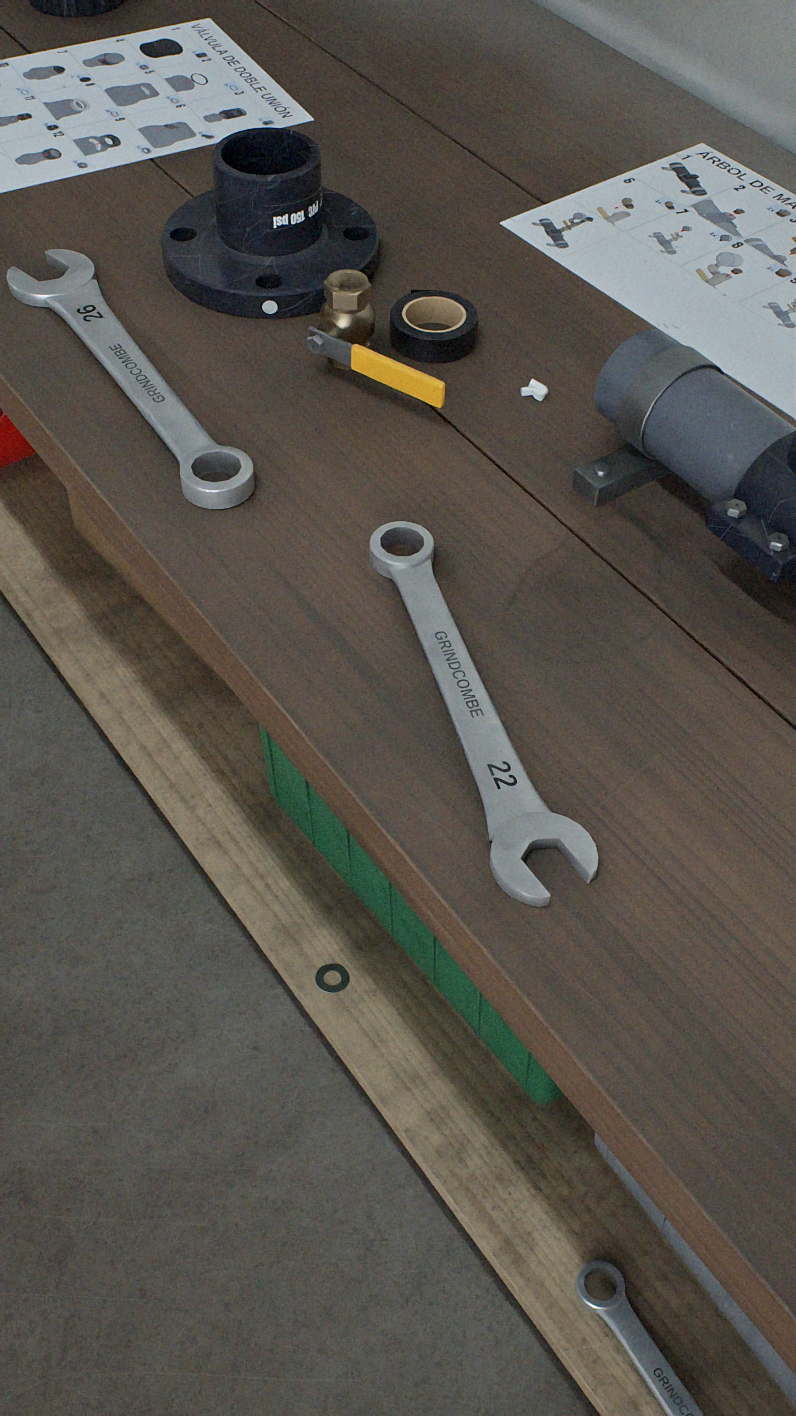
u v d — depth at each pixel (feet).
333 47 4.102
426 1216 4.725
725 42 3.875
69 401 3.000
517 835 2.248
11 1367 4.392
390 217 3.503
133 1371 4.391
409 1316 4.514
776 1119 1.975
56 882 5.562
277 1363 4.415
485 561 2.702
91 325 3.125
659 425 2.698
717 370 2.743
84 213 3.488
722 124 3.845
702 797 2.342
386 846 2.299
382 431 2.953
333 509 2.791
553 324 3.217
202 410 2.988
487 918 2.181
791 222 3.519
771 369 3.117
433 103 3.892
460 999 4.320
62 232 3.430
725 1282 1.922
